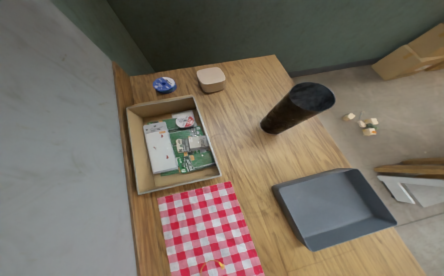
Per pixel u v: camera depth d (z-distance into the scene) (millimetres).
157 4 660
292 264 327
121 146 341
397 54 1437
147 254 291
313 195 379
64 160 202
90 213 212
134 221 288
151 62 979
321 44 1169
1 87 162
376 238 348
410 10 1018
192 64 1080
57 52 254
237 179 394
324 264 328
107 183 262
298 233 316
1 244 126
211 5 712
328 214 363
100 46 427
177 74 528
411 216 1107
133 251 266
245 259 328
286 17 864
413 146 1319
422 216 1108
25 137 168
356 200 376
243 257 330
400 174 1224
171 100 388
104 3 573
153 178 386
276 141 437
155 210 364
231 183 389
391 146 1316
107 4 601
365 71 1649
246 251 334
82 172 222
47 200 168
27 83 190
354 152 1290
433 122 1414
